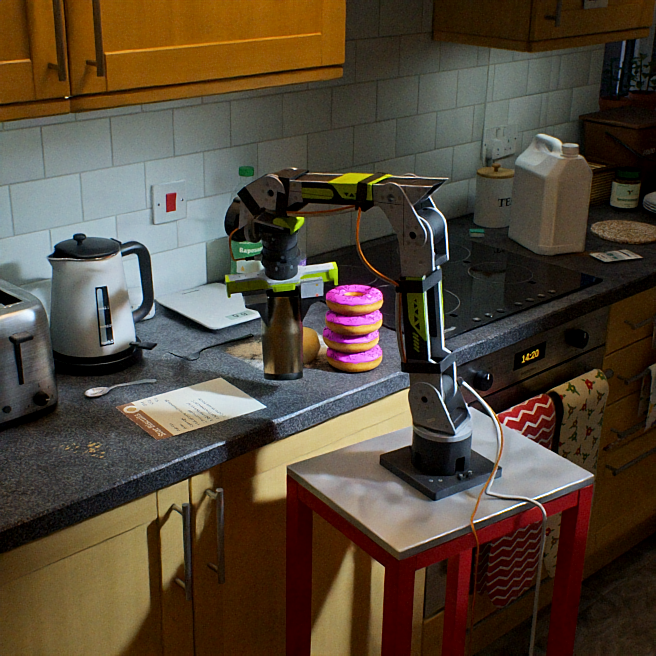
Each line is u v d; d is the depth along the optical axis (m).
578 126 3.234
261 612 1.945
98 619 1.678
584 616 2.793
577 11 2.541
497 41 2.537
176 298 2.273
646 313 2.614
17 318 1.710
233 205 1.744
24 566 1.544
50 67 1.647
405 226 1.581
